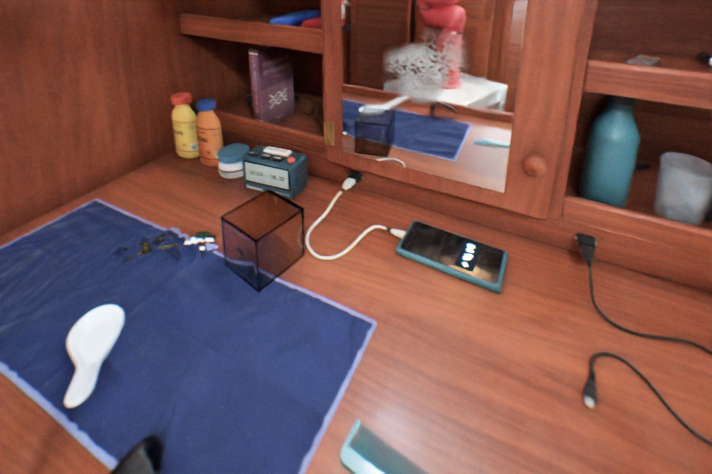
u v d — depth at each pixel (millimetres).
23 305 434
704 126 661
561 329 425
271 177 636
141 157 729
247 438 320
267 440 319
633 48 677
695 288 488
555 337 416
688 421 342
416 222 579
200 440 318
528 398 356
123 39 669
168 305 440
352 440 320
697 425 339
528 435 328
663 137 691
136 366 373
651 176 654
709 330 429
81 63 612
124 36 670
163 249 522
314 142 696
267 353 389
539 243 556
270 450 312
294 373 371
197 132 727
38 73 561
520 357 393
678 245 484
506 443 322
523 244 553
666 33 651
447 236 551
